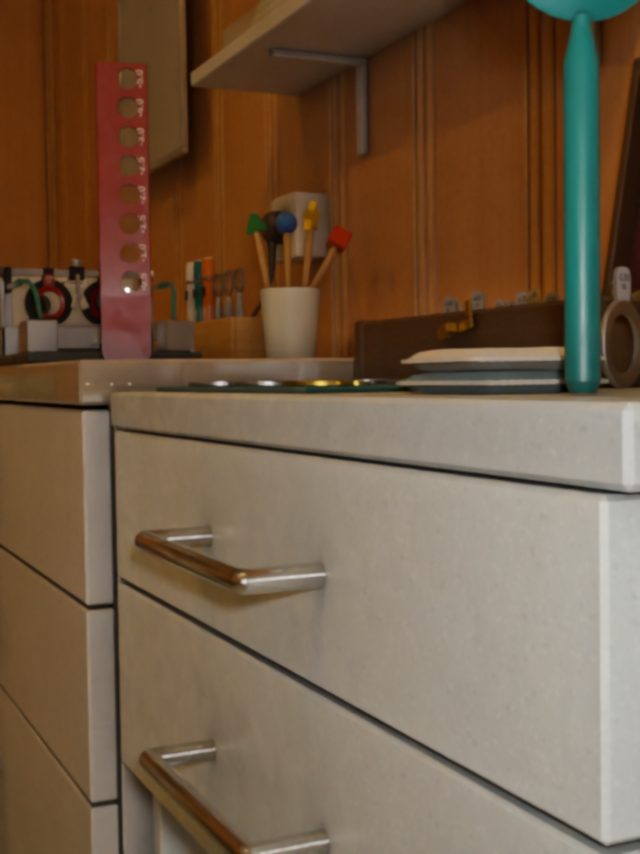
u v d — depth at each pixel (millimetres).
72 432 773
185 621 620
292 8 1243
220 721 573
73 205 2804
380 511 415
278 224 1373
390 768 414
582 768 314
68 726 809
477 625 359
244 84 1538
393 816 413
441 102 1269
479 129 1203
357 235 1458
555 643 323
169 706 648
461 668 369
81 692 771
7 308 1350
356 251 1462
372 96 1412
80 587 765
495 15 1171
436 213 1290
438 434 377
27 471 915
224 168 1877
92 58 2603
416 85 1317
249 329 1359
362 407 425
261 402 513
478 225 1209
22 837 979
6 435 993
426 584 387
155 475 659
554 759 325
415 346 715
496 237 1180
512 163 1151
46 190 2971
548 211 1100
